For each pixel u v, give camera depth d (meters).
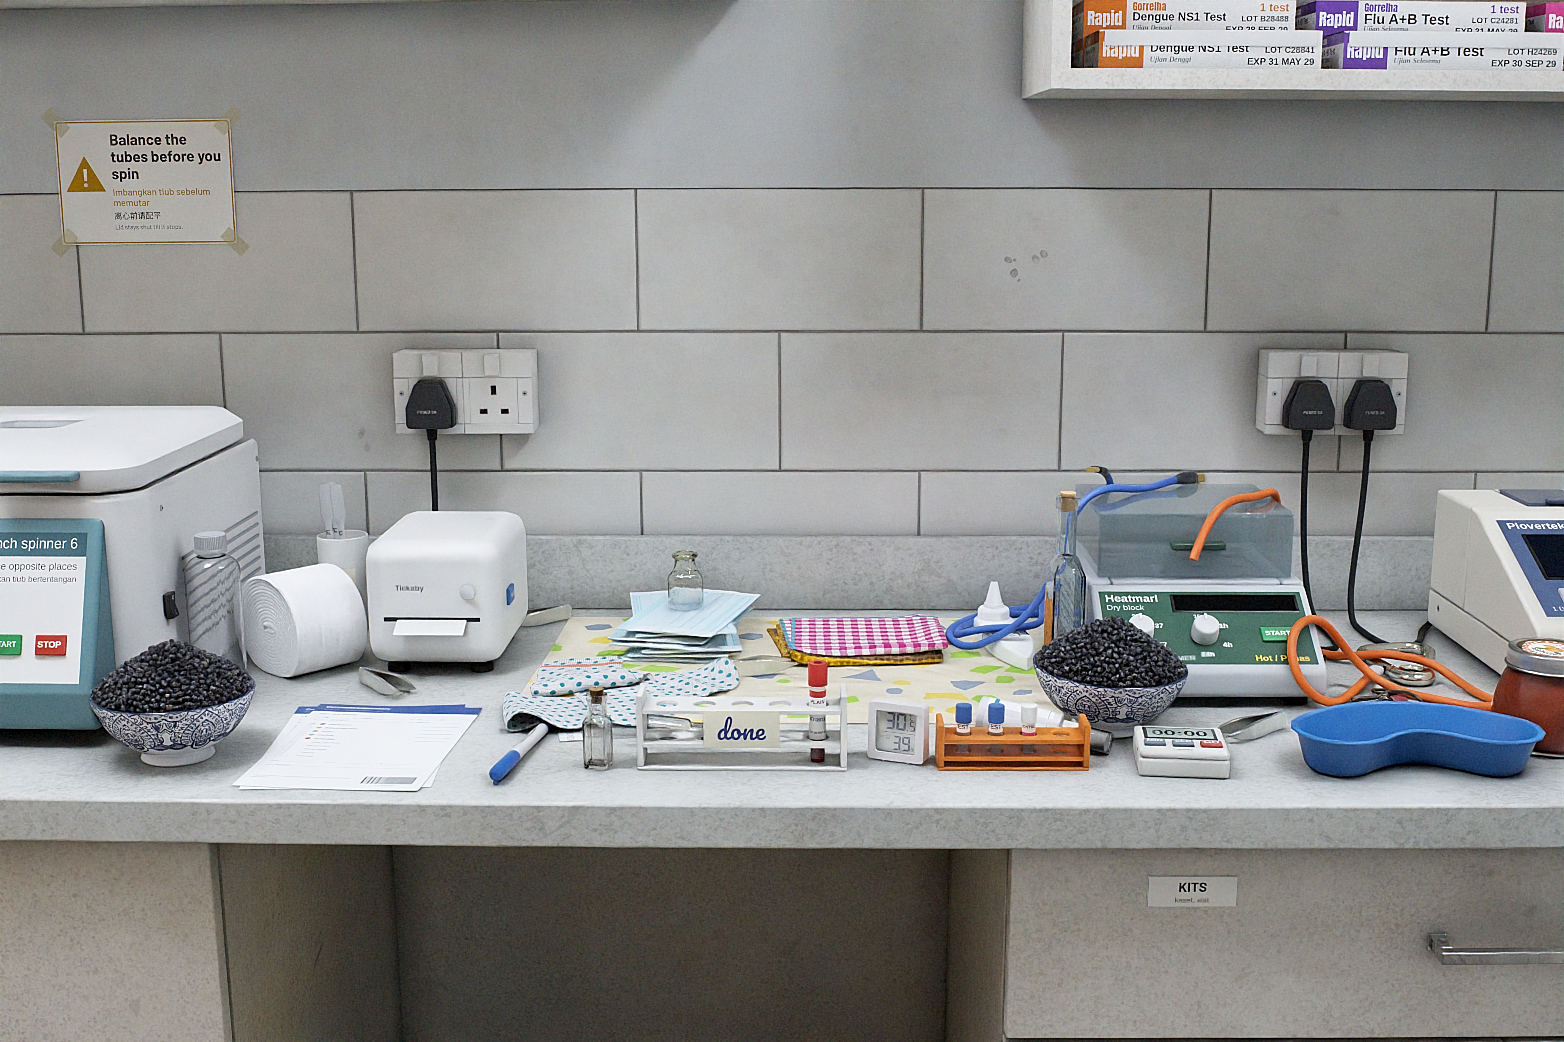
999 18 1.747
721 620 1.694
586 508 1.858
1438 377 1.811
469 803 1.291
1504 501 1.677
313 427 1.846
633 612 1.740
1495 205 1.776
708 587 1.857
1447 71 1.536
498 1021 1.946
